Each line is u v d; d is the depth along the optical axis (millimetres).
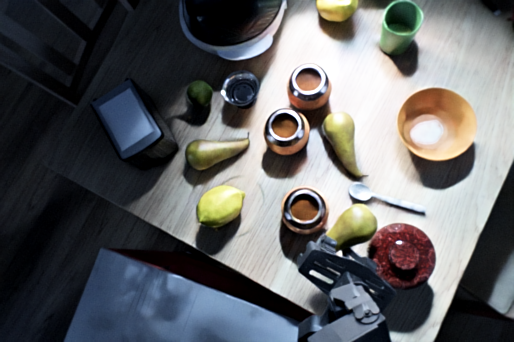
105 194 879
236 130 870
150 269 883
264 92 879
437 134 807
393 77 849
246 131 867
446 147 794
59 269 1644
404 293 762
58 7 1086
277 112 780
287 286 792
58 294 1624
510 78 817
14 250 1686
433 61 845
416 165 807
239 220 830
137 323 863
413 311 754
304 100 790
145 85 920
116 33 1834
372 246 702
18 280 1657
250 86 858
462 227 772
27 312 1625
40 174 1741
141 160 816
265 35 828
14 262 1675
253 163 851
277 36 902
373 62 861
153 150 805
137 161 812
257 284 1331
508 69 821
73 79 1189
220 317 844
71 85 1187
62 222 1683
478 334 1402
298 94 787
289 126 787
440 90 775
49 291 1631
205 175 859
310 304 780
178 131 887
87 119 922
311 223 731
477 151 797
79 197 1696
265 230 819
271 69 888
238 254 816
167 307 862
